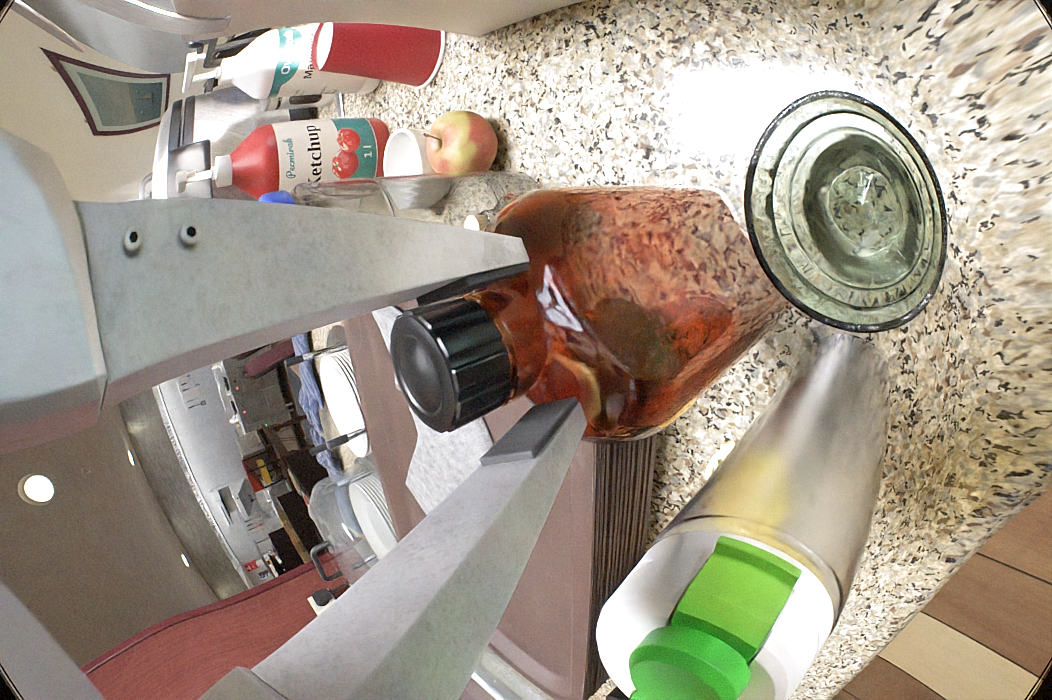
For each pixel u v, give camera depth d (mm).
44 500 1571
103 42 438
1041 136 104
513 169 348
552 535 324
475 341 98
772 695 57
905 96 126
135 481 3498
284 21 203
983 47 107
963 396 142
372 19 250
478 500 79
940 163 125
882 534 198
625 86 254
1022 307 116
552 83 293
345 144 428
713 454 289
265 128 375
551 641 386
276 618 922
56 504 1632
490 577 65
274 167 381
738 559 76
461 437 359
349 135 431
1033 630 632
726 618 66
